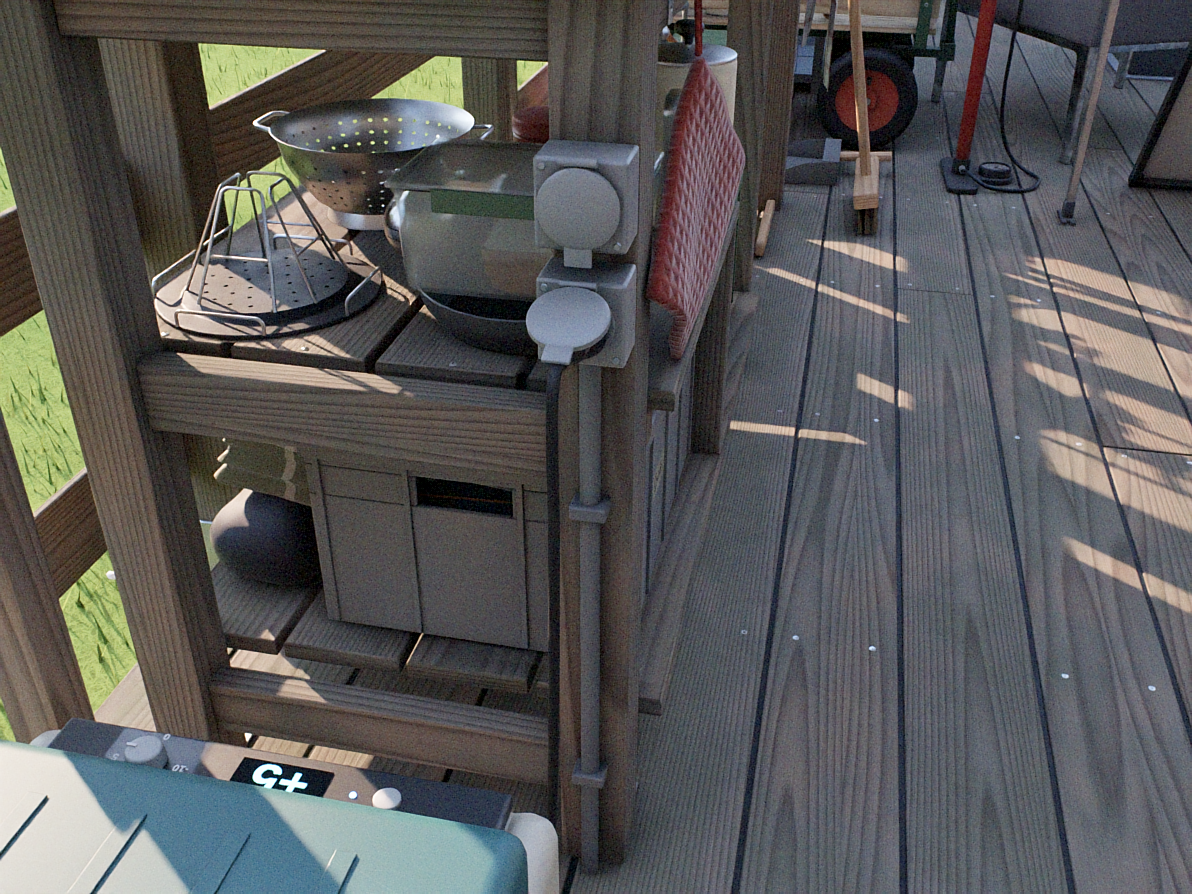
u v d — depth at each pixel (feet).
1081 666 4.286
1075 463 5.530
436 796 2.250
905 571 4.782
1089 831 3.623
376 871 1.909
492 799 2.244
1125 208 8.712
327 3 2.402
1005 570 4.791
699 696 4.139
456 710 3.474
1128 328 6.853
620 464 2.767
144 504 3.173
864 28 9.512
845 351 6.575
